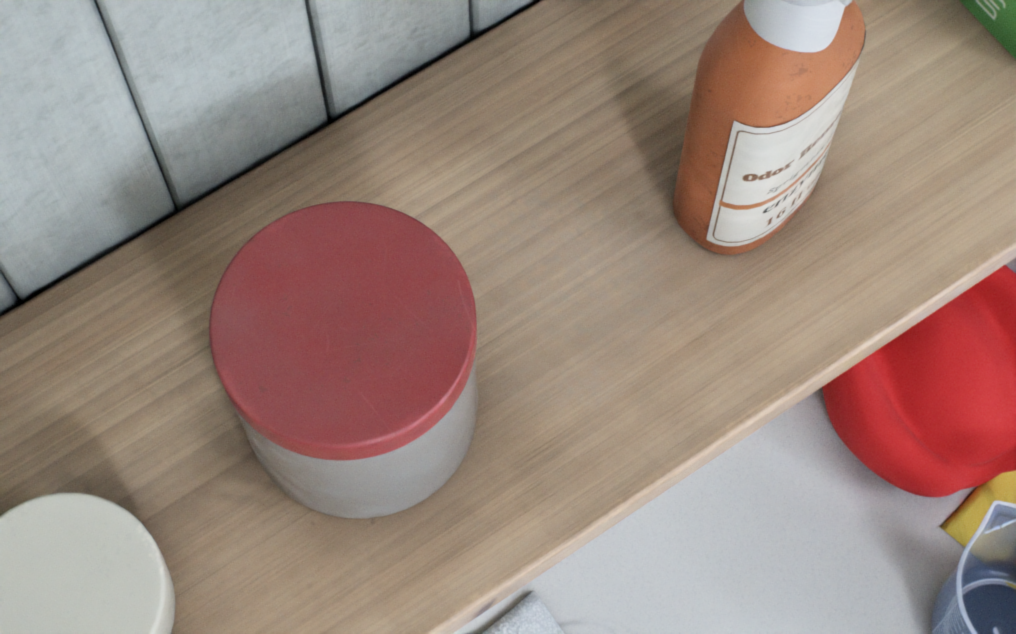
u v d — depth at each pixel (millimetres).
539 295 901
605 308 898
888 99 944
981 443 1361
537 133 936
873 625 1367
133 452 869
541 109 941
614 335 893
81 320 895
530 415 877
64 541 814
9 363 886
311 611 840
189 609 840
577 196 922
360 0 865
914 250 911
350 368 766
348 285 781
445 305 777
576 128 937
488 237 913
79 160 832
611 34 958
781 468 1414
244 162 925
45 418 876
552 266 907
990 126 938
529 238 913
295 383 763
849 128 937
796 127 793
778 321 896
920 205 921
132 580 808
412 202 920
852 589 1378
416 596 843
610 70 950
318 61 897
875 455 1358
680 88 946
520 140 934
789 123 785
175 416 876
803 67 765
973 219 918
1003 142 934
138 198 892
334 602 842
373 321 774
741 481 1410
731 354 889
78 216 872
